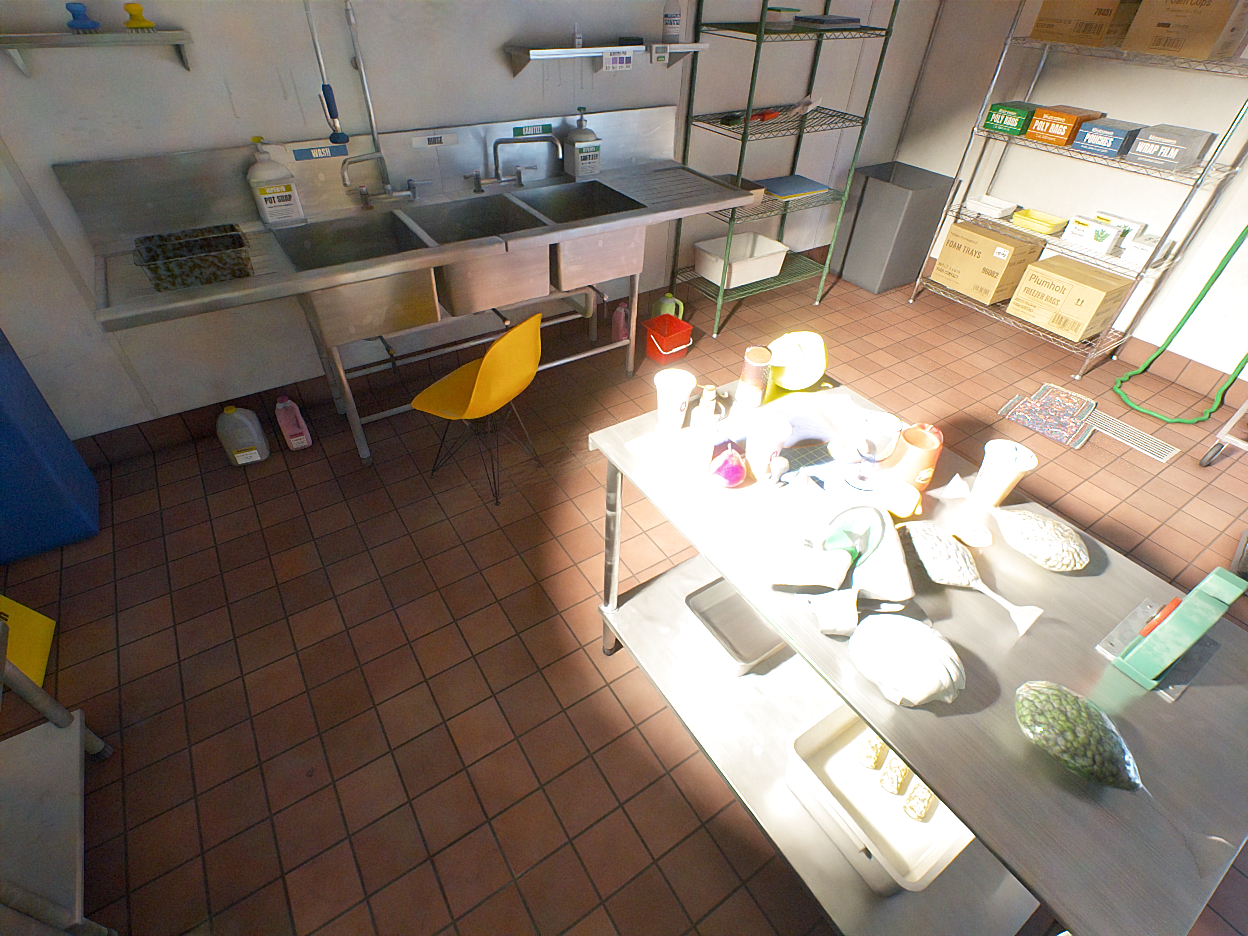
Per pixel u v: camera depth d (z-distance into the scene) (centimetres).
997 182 382.5
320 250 245.9
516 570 223.5
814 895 129.2
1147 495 267.3
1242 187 293.7
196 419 269.8
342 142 214.5
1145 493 268.3
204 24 201.2
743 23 303.7
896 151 428.0
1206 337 323.5
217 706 180.6
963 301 414.1
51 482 209.6
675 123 319.4
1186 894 74.7
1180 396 330.7
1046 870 76.2
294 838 154.9
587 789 166.3
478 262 237.7
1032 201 369.9
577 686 189.3
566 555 229.8
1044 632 103.4
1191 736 90.2
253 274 203.3
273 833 155.6
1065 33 300.4
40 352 226.1
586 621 207.7
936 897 129.5
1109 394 329.8
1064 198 355.7
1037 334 380.7
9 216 201.2
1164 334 338.1
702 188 295.0
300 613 206.3
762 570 106.7
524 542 234.1
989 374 341.6
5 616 182.8
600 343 353.5
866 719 90.7
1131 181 327.7
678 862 153.7
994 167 381.0
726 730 155.8
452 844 155.1
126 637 197.1
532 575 222.0
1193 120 300.0
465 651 197.3
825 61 350.8
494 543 233.2
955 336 374.9
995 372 343.5
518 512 246.3
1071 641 102.2
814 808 137.8
